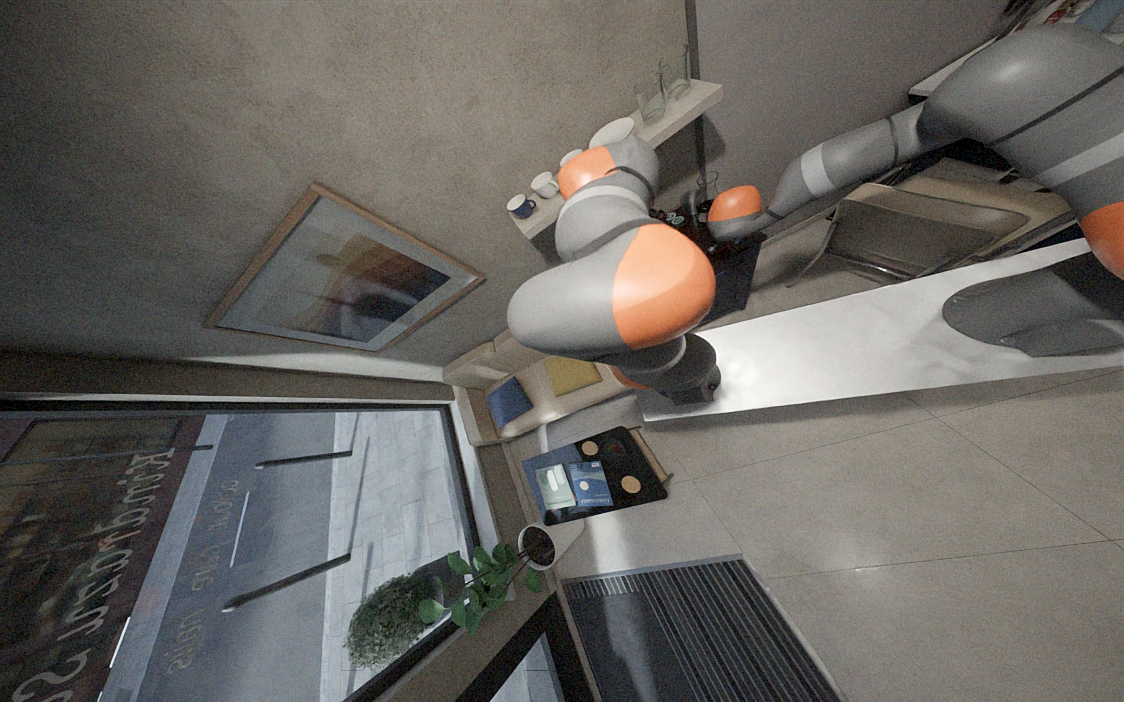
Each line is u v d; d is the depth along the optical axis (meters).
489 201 0.912
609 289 0.209
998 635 0.954
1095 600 0.889
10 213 0.596
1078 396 1.025
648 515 1.619
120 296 0.825
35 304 0.773
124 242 0.706
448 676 1.111
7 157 0.526
